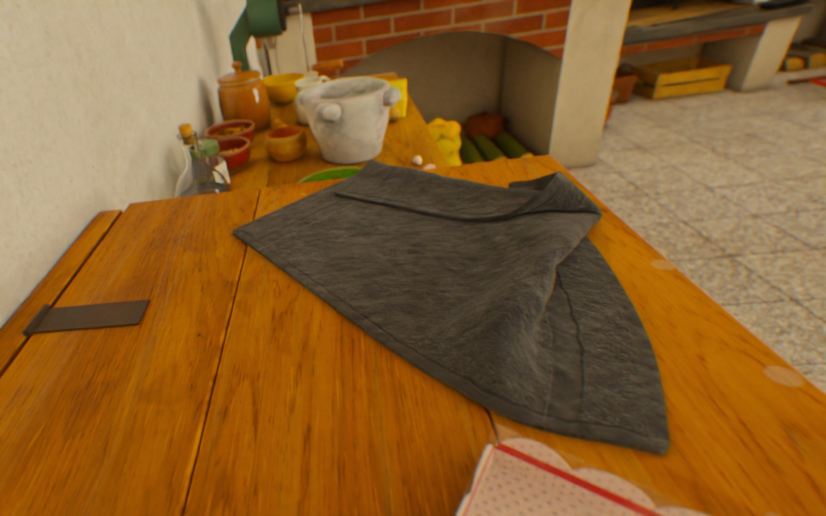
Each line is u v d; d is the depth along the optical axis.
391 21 2.099
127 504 0.256
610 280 0.346
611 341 0.298
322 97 0.938
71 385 0.340
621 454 0.241
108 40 0.669
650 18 3.027
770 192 2.002
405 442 0.264
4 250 0.429
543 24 2.082
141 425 0.300
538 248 0.351
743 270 1.632
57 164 0.521
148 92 0.794
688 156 2.368
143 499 0.257
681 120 2.740
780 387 0.261
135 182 0.710
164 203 0.585
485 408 0.276
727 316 0.307
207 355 0.346
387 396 0.292
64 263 0.493
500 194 0.451
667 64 3.213
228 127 1.098
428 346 0.315
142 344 0.367
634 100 3.114
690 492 0.222
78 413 0.316
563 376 0.281
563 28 2.088
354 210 0.492
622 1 2.025
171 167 0.867
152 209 0.576
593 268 0.359
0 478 0.282
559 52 2.141
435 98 3.038
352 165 0.898
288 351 0.338
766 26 2.757
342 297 0.374
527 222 0.397
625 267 0.361
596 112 2.281
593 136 2.345
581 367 0.284
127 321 0.391
